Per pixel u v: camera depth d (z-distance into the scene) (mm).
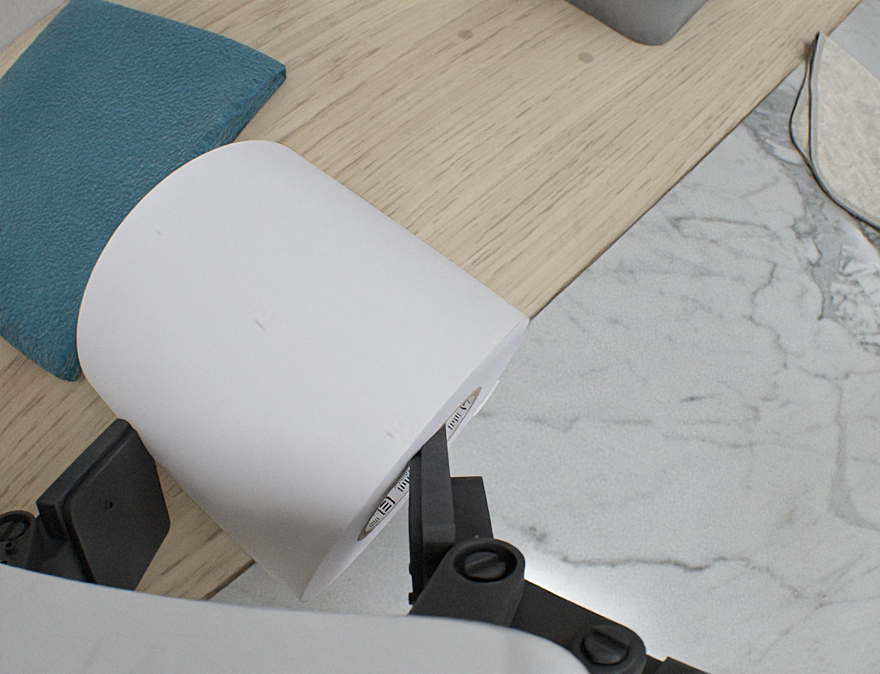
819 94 233
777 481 180
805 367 193
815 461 183
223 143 203
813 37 261
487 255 201
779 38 255
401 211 204
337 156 210
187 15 232
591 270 199
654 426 184
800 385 191
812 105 230
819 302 202
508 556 82
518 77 227
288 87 219
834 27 269
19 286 173
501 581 75
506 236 204
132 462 111
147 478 117
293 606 160
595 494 176
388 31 231
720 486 178
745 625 164
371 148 212
